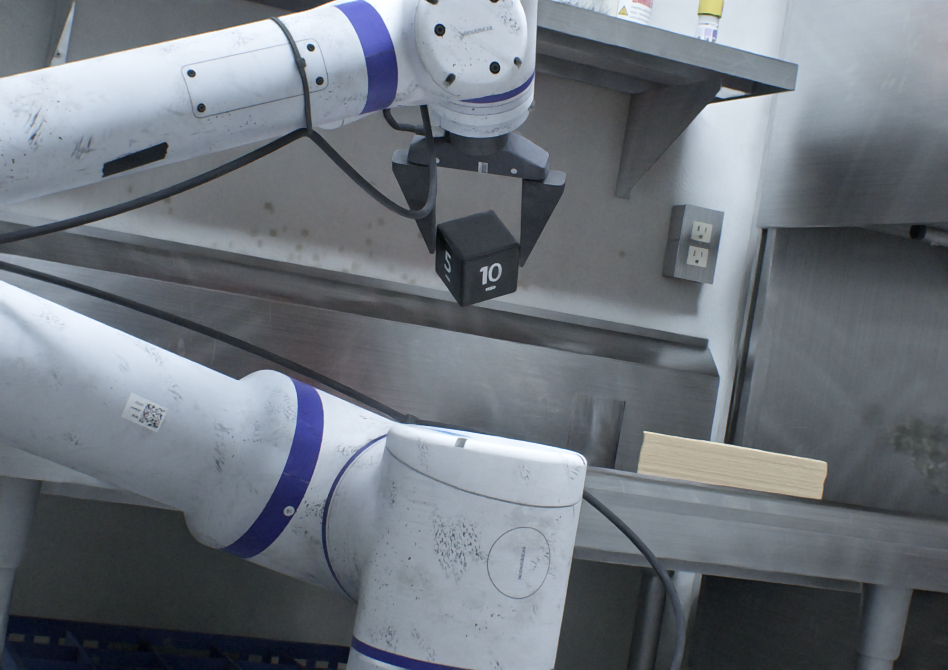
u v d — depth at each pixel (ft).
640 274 8.744
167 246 7.791
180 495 4.535
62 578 7.678
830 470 8.934
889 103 7.791
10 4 7.504
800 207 8.328
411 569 4.161
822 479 7.139
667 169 8.783
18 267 4.242
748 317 8.711
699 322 8.886
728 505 6.193
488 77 4.275
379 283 8.189
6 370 4.220
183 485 4.506
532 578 4.178
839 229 8.902
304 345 7.873
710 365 8.767
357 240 8.154
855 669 7.417
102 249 7.606
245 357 7.768
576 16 7.451
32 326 4.278
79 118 3.867
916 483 9.147
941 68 7.478
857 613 7.469
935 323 9.157
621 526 4.471
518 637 4.166
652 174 8.751
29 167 3.834
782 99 8.647
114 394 4.357
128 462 4.427
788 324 8.804
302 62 4.101
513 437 8.293
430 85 4.268
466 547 4.126
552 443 8.375
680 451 7.193
